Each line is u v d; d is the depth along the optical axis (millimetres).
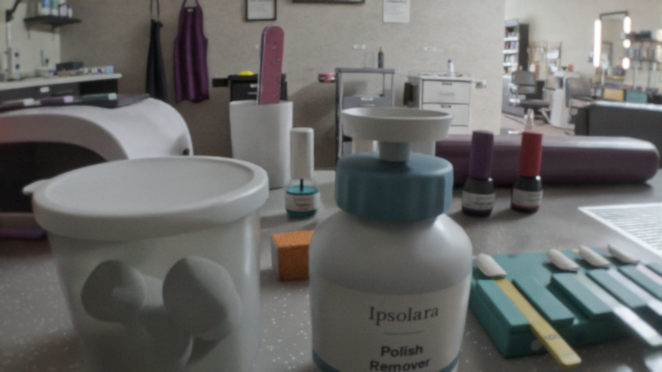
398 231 152
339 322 155
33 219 329
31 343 198
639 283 226
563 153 508
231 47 3372
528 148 412
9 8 2476
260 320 241
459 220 405
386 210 148
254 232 374
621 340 205
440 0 3386
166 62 3360
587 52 7001
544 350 201
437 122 146
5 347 191
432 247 150
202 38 3294
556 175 512
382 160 164
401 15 3396
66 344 203
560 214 419
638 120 712
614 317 202
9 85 1836
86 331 217
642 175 526
